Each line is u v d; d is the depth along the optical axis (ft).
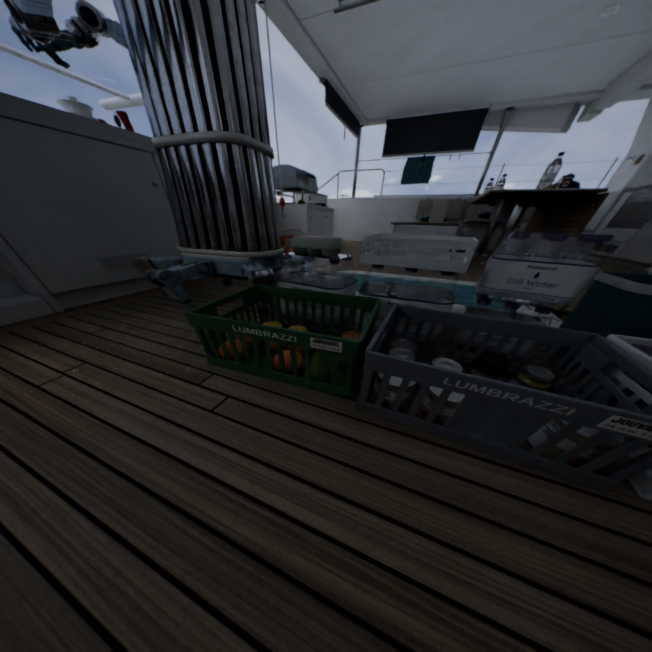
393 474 1.139
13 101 2.193
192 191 2.402
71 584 0.777
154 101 2.003
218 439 1.297
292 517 0.966
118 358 2.006
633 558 0.870
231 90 1.871
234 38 1.752
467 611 0.742
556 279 1.624
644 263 6.760
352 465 1.176
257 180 2.357
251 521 0.950
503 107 8.982
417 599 0.763
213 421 1.410
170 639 0.681
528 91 8.081
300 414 1.476
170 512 0.972
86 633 0.687
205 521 0.946
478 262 7.406
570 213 6.059
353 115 9.892
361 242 13.261
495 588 0.790
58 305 2.867
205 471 1.132
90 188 2.826
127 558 0.839
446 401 1.205
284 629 0.702
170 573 0.806
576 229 5.588
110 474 1.109
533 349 1.625
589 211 5.315
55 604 0.737
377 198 12.387
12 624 0.699
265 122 2.267
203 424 1.388
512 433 1.353
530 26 5.431
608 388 1.219
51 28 1.824
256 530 0.923
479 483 1.109
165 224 3.730
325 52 6.435
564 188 5.022
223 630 0.698
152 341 2.291
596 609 0.752
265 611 0.733
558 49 6.119
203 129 2.010
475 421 1.154
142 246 3.521
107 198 2.996
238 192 2.330
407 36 5.811
